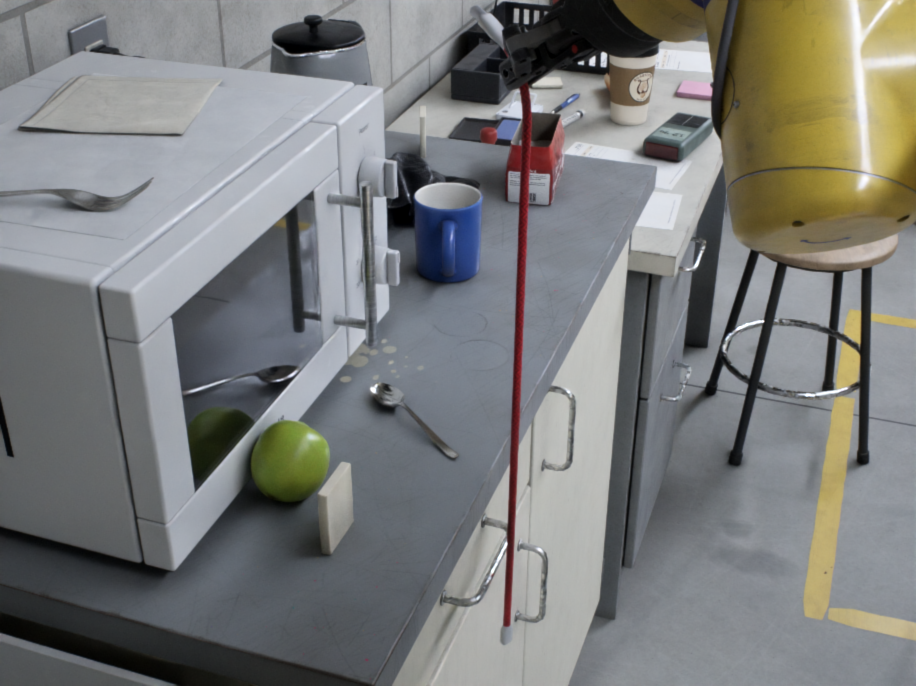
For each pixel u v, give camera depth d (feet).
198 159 3.412
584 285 4.670
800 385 9.567
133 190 3.145
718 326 10.366
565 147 7.142
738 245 11.722
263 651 3.000
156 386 2.926
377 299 4.257
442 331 4.363
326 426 3.845
